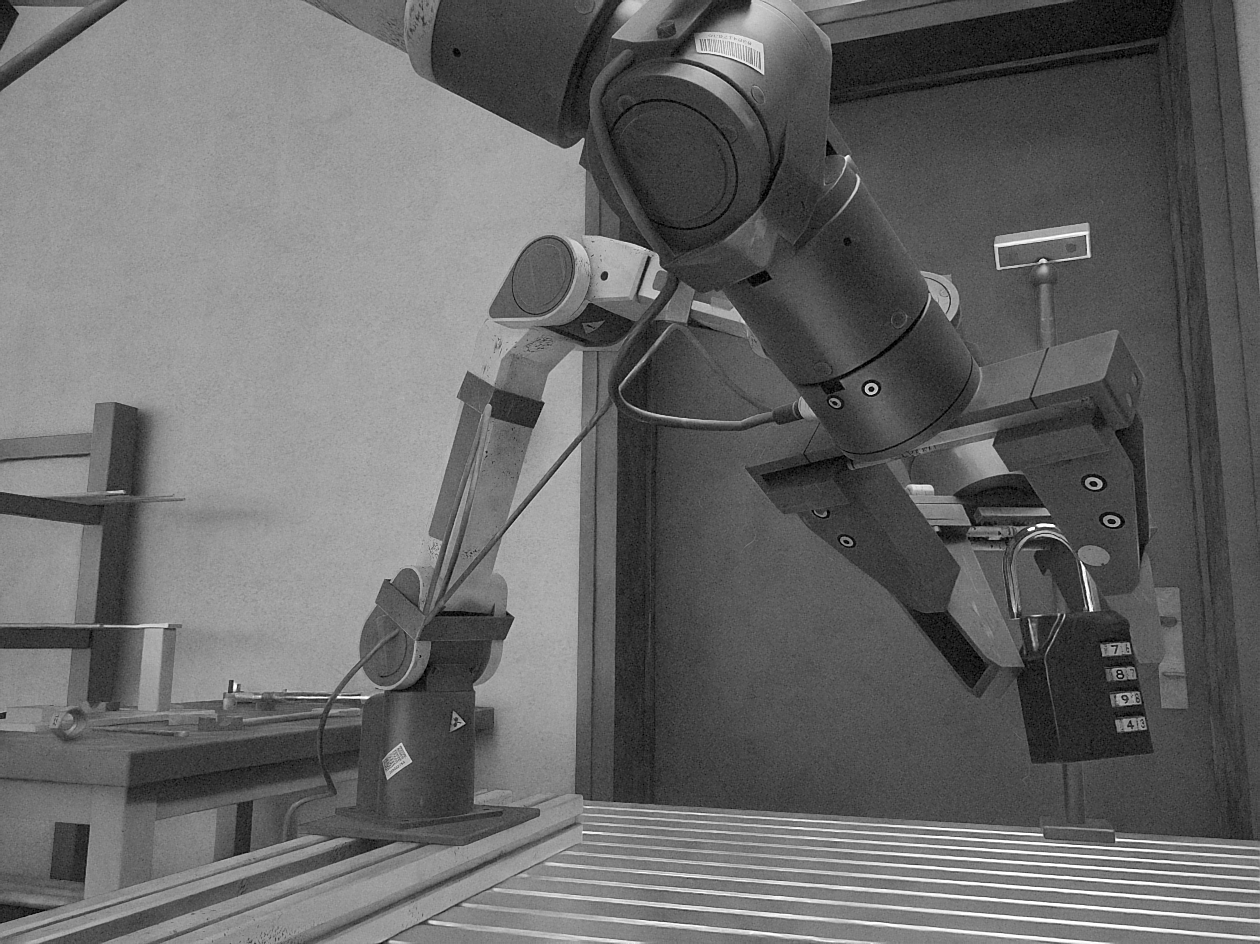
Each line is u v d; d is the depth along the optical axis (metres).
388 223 2.297
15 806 1.248
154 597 2.351
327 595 2.199
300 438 2.285
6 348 2.633
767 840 0.930
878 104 2.173
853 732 1.992
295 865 0.639
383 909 0.616
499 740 2.016
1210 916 0.684
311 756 1.464
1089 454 0.335
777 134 0.311
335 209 2.352
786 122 0.317
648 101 0.303
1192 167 1.779
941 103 2.128
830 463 0.410
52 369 2.568
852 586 2.036
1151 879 0.789
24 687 2.438
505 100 0.329
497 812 0.764
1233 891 0.761
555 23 0.311
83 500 2.214
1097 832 0.936
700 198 0.318
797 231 0.320
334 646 2.173
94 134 2.647
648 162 0.317
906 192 2.123
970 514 0.498
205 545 2.326
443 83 0.340
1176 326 1.914
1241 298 1.691
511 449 0.770
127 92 2.632
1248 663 1.612
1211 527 1.766
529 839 0.823
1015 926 0.653
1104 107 2.019
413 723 0.741
